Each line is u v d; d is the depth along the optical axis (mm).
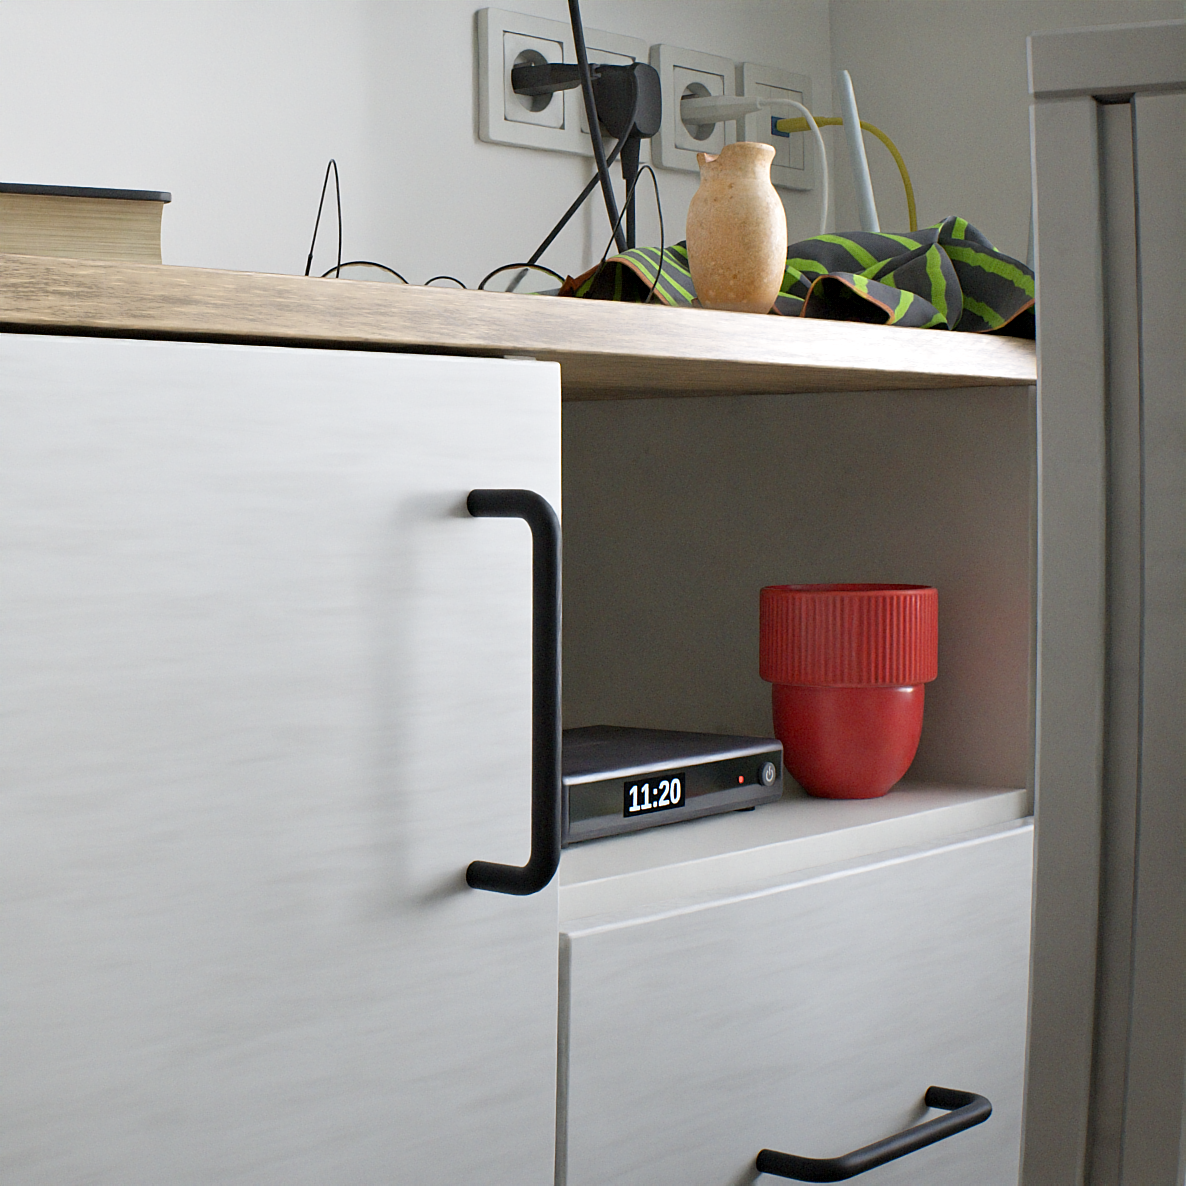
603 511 1282
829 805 1041
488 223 1380
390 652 756
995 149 1526
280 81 1271
